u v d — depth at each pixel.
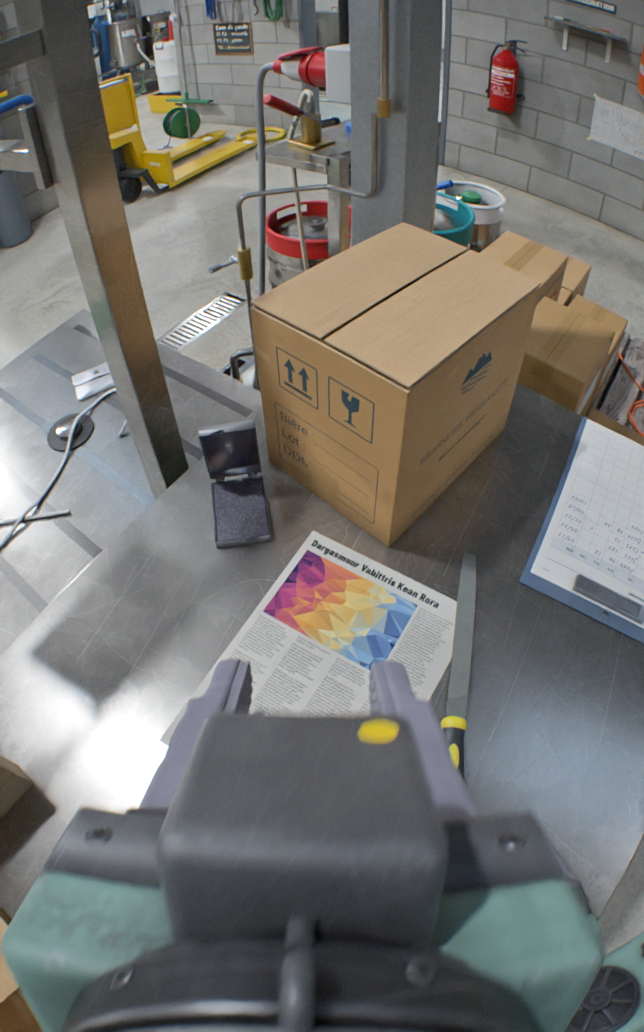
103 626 0.640
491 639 0.611
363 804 0.062
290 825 0.058
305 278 0.589
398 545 0.685
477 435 0.704
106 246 0.543
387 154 0.738
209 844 0.055
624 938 0.971
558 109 2.496
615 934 0.982
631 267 2.564
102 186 0.492
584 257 2.591
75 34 0.349
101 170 0.479
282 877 0.053
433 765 0.126
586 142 2.550
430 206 0.857
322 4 4.203
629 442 0.763
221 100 3.885
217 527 0.696
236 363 1.222
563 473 0.733
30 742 0.560
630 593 0.626
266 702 0.585
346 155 0.957
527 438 0.774
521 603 0.633
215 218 2.868
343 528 0.702
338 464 0.647
